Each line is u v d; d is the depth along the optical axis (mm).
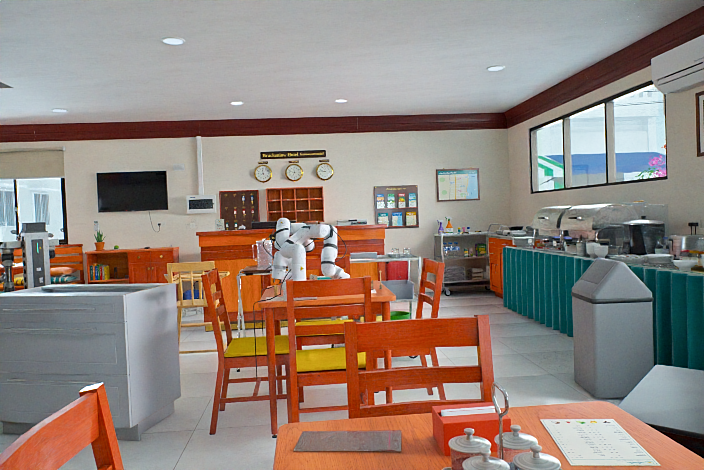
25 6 3599
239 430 3117
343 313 2645
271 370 2970
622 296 3349
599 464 939
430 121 8181
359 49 4817
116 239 7875
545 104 6950
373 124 8112
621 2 3949
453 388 3708
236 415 3359
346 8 3855
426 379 1525
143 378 3075
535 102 7192
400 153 8179
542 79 6210
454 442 863
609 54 5294
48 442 838
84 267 7848
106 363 2966
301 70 5428
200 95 6327
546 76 6076
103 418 988
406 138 8181
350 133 8112
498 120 8267
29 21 3862
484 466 773
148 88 5904
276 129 8008
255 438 2994
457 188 8254
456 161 8251
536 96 7060
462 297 7622
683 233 4523
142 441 3015
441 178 8231
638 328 3353
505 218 8333
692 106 4357
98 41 4338
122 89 5903
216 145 7958
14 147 7732
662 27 4546
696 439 1409
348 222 7742
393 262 7891
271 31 4266
